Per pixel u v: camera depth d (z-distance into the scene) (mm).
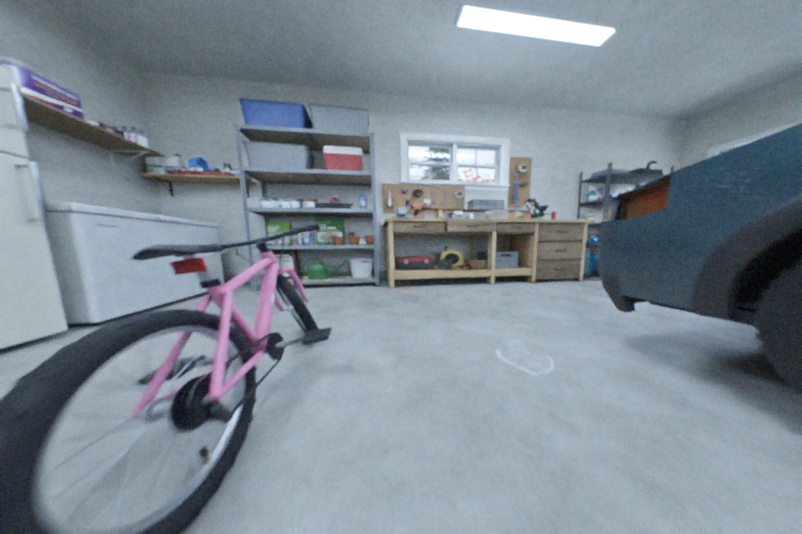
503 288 2243
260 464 456
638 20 1765
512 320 1302
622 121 3069
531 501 387
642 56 2107
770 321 527
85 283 1200
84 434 533
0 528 198
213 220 2498
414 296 1927
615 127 3065
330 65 2182
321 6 1643
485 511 373
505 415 581
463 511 373
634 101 2775
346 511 374
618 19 1756
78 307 1207
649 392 666
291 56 2075
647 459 460
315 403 631
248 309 1572
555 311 1469
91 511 377
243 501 390
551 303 1666
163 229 1640
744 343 983
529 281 2548
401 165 2698
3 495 203
